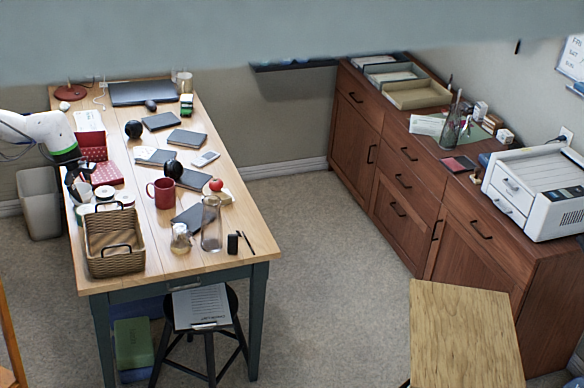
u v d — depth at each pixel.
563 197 2.336
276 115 3.817
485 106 3.141
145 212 2.448
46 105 3.284
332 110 3.895
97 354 2.810
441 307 2.255
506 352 2.106
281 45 0.190
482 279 2.706
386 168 3.352
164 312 2.440
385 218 3.461
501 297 2.319
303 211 3.774
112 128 2.936
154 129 2.937
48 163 3.469
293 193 3.917
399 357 2.918
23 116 2.277
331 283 3.287
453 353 2.086
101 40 0.170
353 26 0.195
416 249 3.194
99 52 0.172
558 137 2.741
